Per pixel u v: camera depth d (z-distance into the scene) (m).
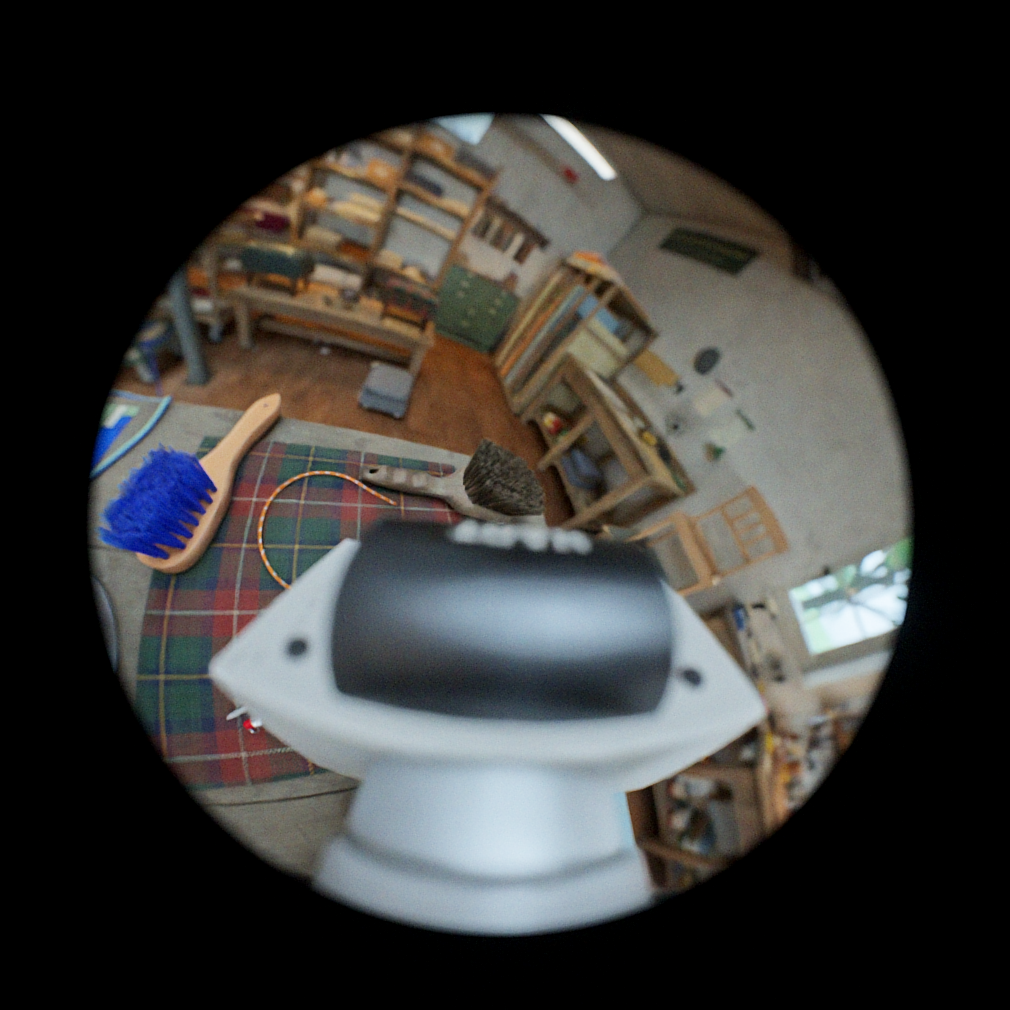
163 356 0.624
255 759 0.091
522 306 2.761
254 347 1.053
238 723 0.097
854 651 0.633
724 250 1.034
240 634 0.128
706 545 1.273
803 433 0.893
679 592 1.098
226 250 1.028
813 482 0.861
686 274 1.391
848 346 0.558
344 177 0.964
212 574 0.131
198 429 0.159
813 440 0.845
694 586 1.034
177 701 0.076
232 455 0.163
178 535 0.111
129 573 0.084
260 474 0.189
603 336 1.766
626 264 1.926
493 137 0.902
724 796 0.834
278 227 1.002
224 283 1.060
